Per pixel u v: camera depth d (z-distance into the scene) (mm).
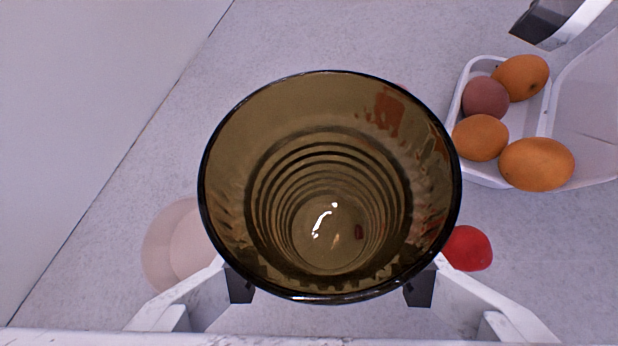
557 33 67
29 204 363
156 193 436
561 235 327
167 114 490
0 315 383
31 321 393
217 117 470
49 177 373
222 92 489
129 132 462
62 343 51
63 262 418
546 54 415
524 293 312
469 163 360
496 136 300
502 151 301
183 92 503
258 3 558
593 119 274
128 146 471
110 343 50
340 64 469
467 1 475
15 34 289
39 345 50
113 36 380
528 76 323
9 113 309
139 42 418
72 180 404
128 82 426
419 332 315
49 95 337
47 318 390
